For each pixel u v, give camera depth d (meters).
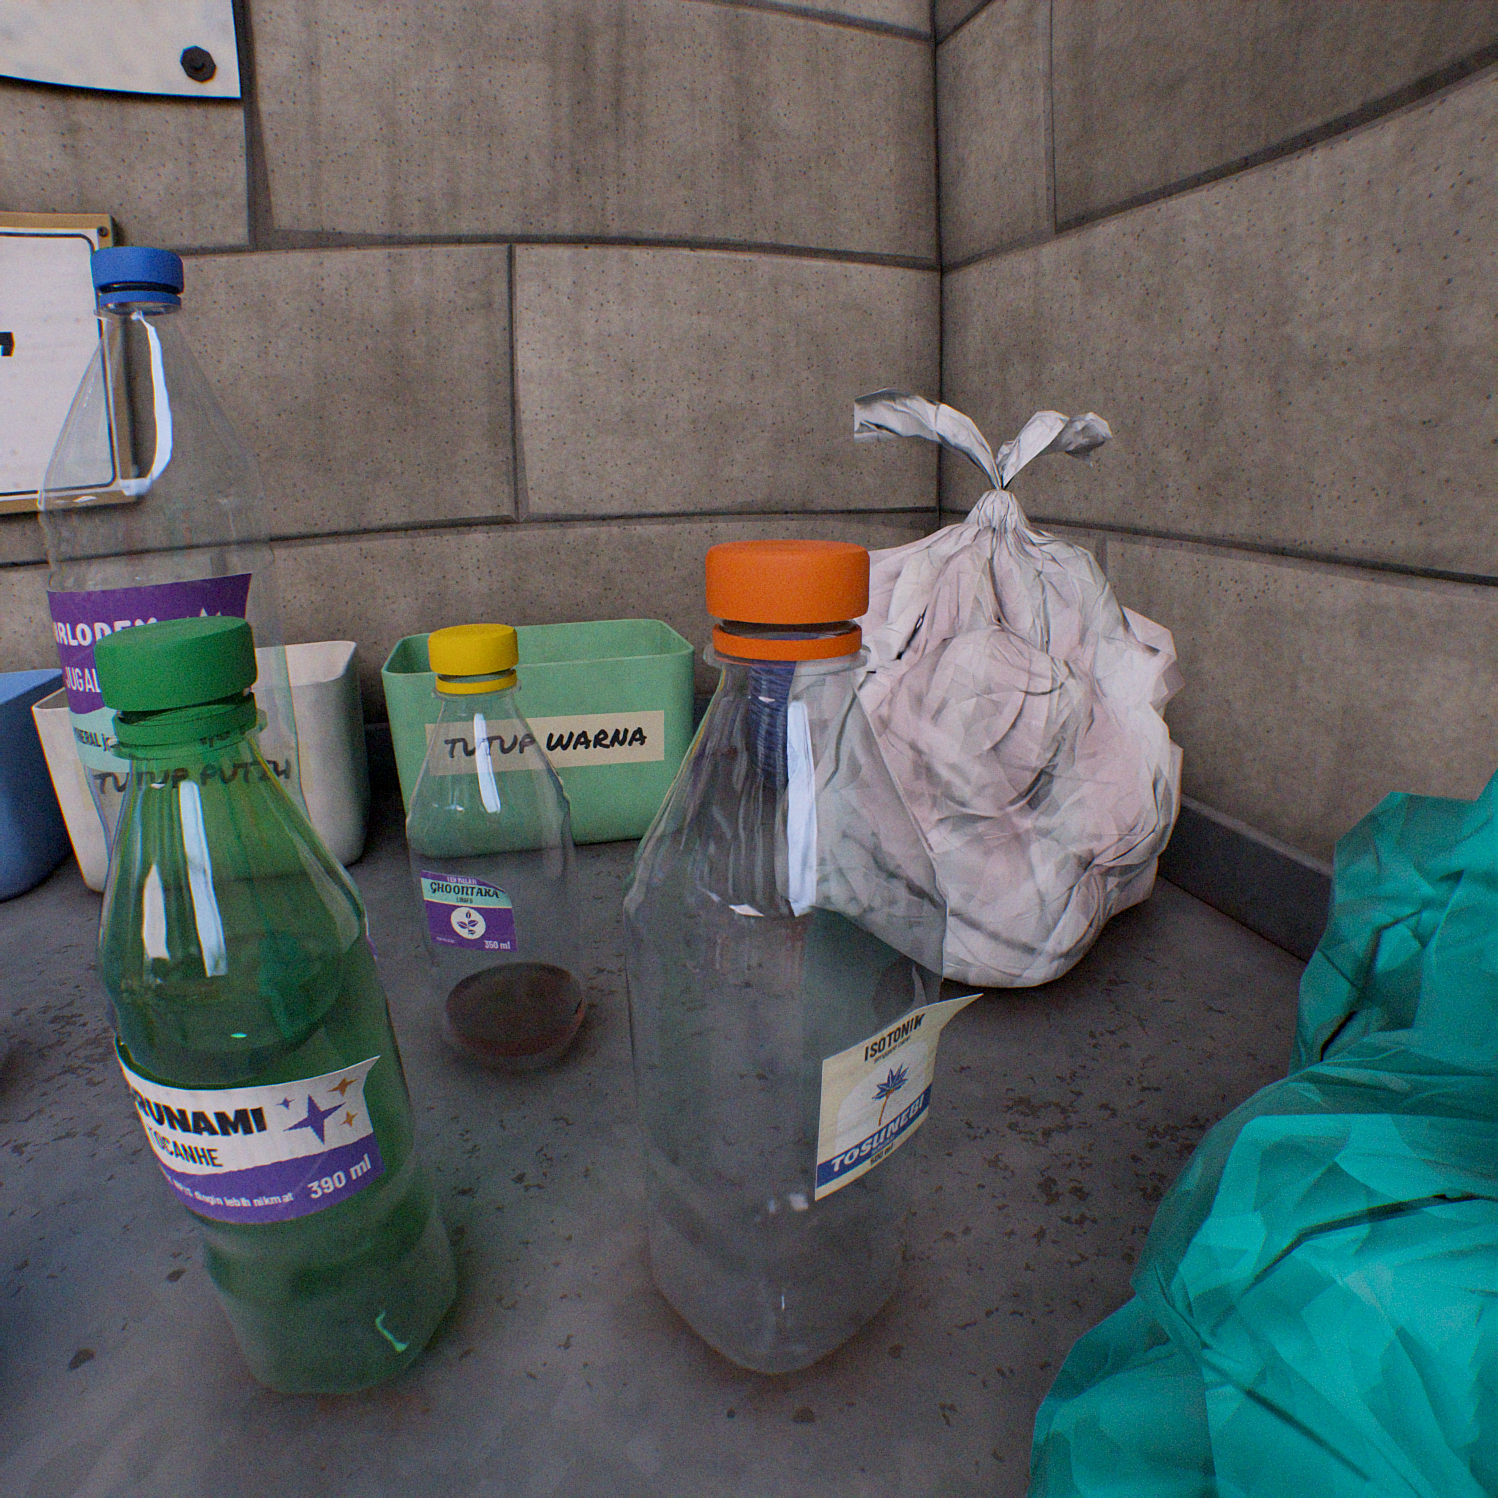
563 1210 0.245
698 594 0.673
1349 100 0.315
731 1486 0.160
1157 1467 0.089
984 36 0.551
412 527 0.595
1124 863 0.342
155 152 0.468
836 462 0.679
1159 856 0.459
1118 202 0.463
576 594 0.643
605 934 0.419
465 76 0.515
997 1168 0.258
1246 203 0.375
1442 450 0.302
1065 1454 0.095
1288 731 0.400
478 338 0.571
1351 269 0.328
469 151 0.531
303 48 0.478
